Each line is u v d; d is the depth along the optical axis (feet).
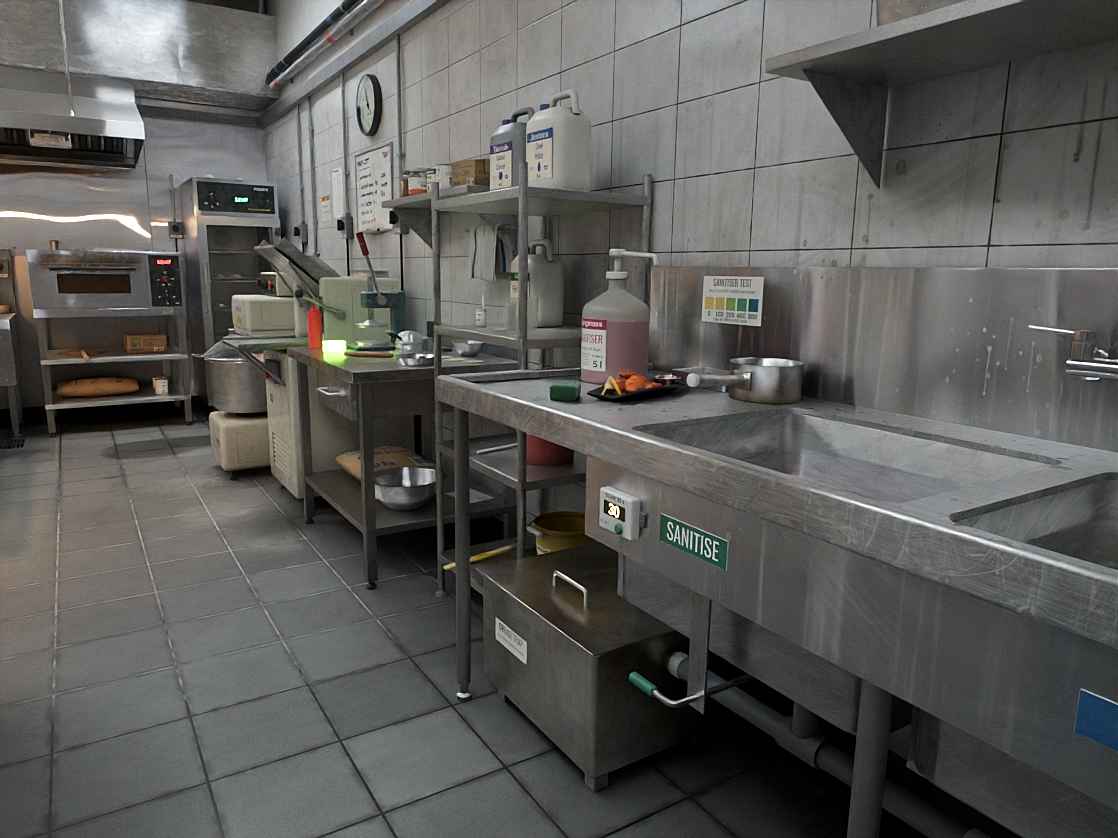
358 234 10.383
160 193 19.373
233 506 12.148
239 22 17.954
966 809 5.111
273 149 19.711
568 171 7.028
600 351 6.318
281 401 11.970
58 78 16.577
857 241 5.459
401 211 11.155
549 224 8.883
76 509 11.899
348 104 14.468
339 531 11.058
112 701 6.675
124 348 18.348
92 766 5.806
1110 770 2.312
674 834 5.181
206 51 17.693
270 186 18.380
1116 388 4.109
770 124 6.025
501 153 7.912
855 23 5.319
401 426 12.451
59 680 7.001
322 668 7.270
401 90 12.243
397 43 12.024
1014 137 4.506
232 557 10.016
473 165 9.061
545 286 8.169
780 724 4.695
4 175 17.651
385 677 7.124
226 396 13.387
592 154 8.053
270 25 18.312
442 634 7.978
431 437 12.467
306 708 6.607
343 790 5.575
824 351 5.688
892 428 4.779
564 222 8.615
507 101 9.446
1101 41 4.058
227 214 17.986
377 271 12.120
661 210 7.207
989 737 2.623
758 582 3.477
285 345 11.459
